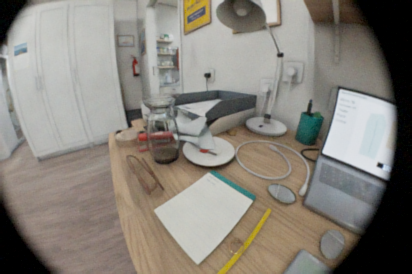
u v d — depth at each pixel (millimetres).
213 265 111
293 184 219
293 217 154
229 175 264
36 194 756
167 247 134
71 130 1442
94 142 1727
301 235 123
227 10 272
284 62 437
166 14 2169
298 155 308
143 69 2124
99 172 1220
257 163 295
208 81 847
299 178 230
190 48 930
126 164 301
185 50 989
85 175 1150
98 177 1148
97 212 784
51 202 744
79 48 1226
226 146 354
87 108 1509
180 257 122
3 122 1099
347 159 214
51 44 991
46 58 1008
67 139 1431
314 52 338
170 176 266
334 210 129
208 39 756
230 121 487
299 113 444
